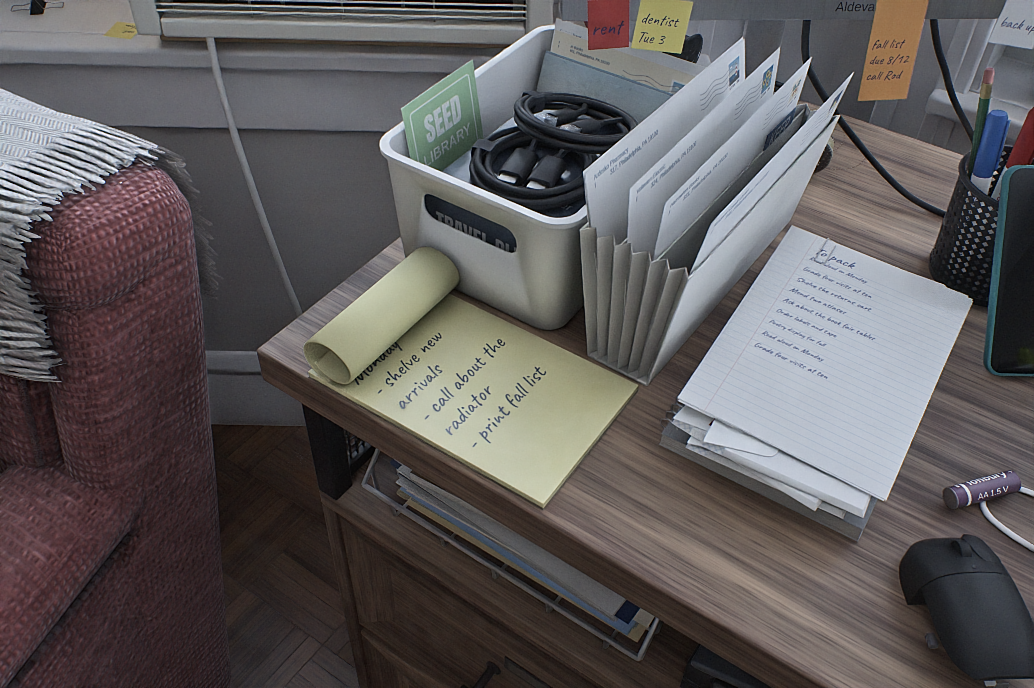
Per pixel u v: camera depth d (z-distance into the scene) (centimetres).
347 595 96.8
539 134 72.1
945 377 71.4
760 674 57.4
